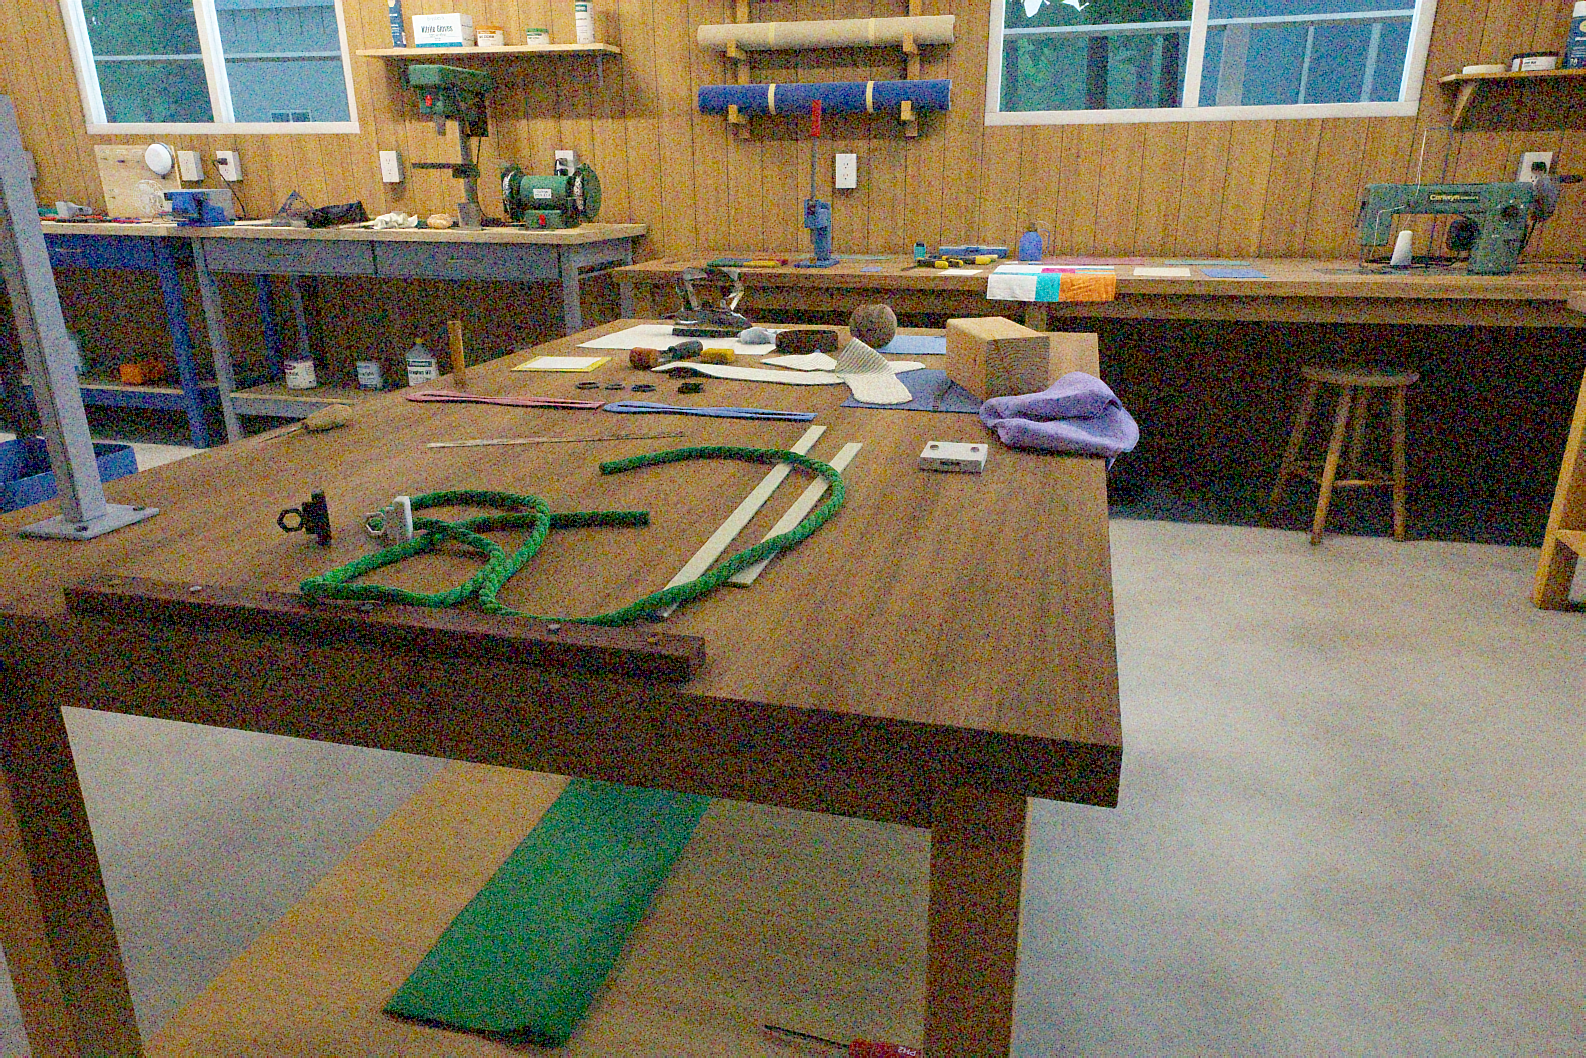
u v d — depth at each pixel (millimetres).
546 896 1346
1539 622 2695
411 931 1297
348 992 1203
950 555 875
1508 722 2214
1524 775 2024
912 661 687
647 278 3416
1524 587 2916
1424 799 1946
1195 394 3926
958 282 3170
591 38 3984
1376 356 3736
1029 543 903
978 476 1101
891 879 1384
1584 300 2554
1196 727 2193
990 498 1027
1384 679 2398
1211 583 2951
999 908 695
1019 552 882
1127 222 3804
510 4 4129
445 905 1341
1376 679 2398
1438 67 3435
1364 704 2287
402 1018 1166
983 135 3837
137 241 4193
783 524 942
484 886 1370
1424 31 3428
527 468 1139
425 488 1068
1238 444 3942
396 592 739
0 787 909
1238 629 2657
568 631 691
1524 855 1792
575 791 1568
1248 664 2470
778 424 1331
